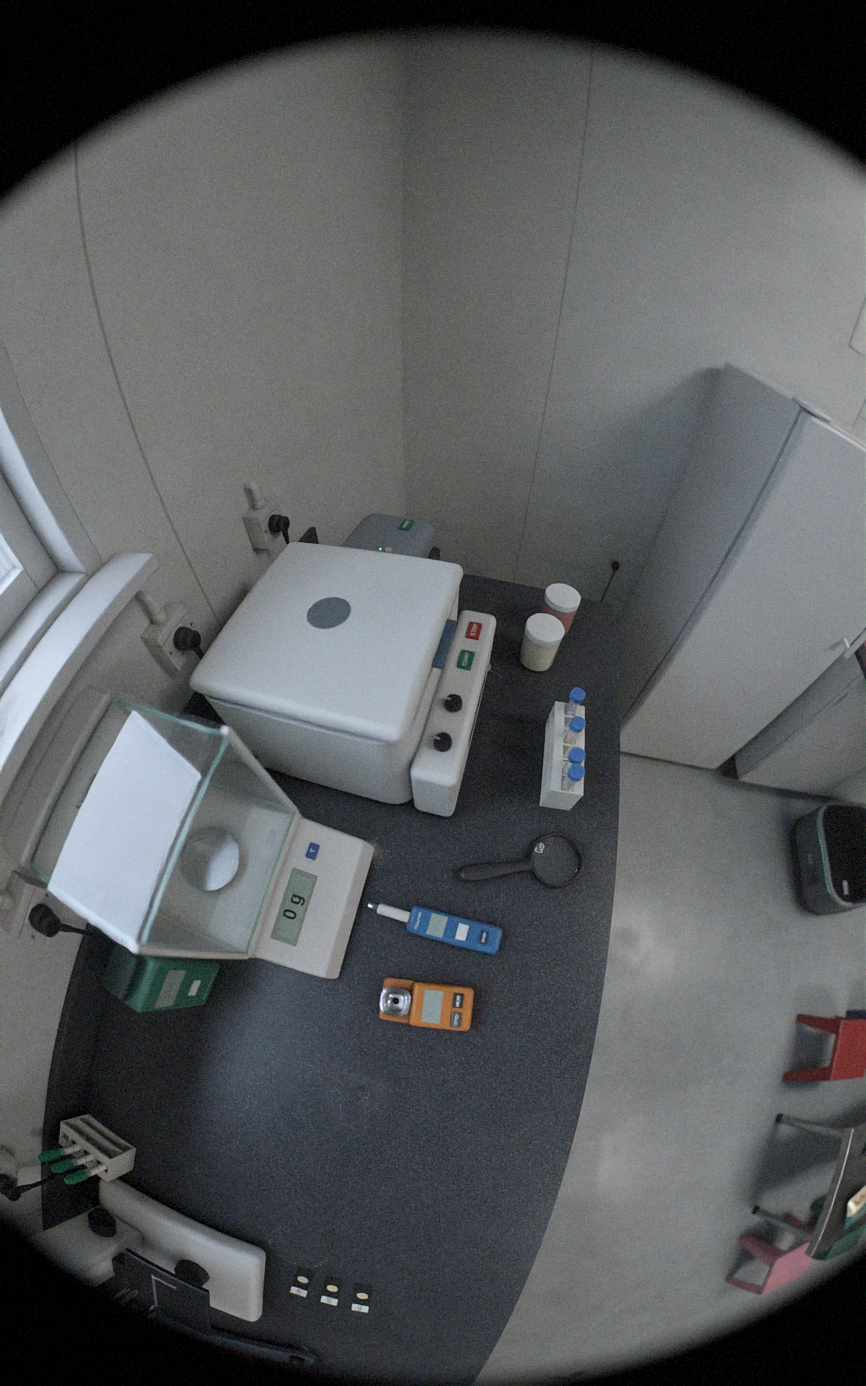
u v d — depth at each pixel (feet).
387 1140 1.140
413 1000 1.452
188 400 1.353
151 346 1.001
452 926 1.658
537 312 2.899
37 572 1.060
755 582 2.810
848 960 3.675
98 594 1.127
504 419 4.010
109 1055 1.129
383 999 1.441
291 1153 1.046
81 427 0.894
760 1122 2.588
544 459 4.324
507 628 2.737
